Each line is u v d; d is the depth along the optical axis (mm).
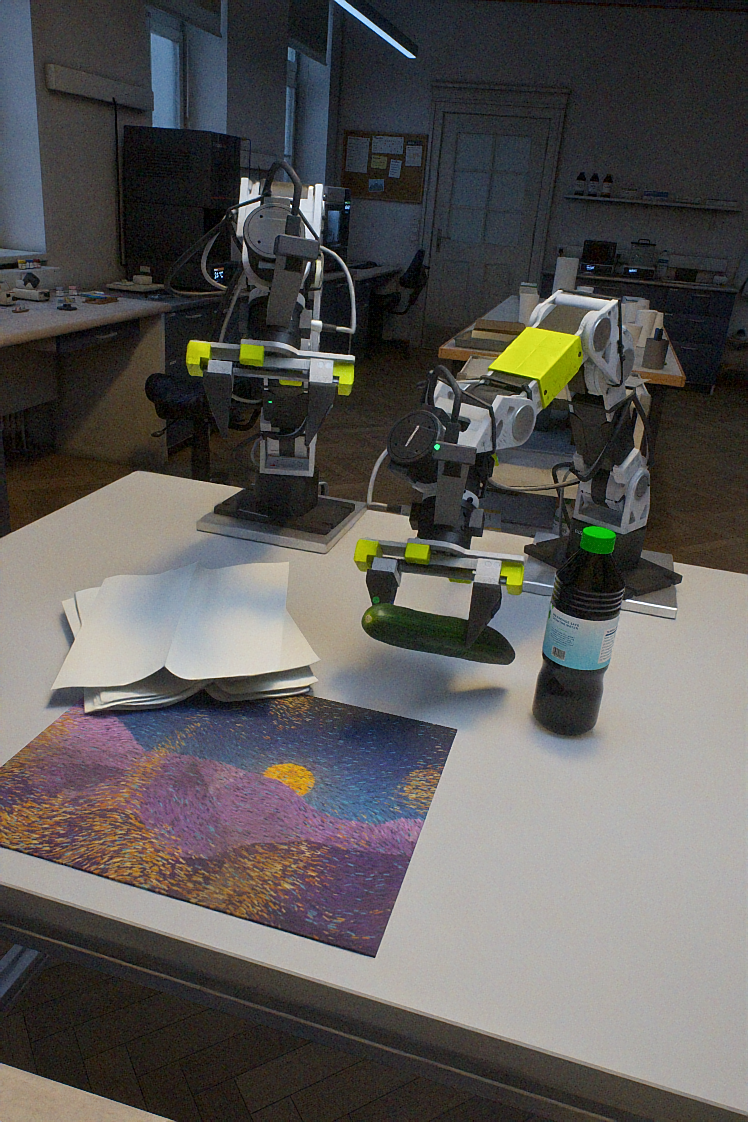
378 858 655
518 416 851
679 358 7406
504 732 829
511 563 829
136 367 4186
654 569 1180
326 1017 588
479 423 831
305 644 900
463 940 591
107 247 4711
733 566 3735
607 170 7602
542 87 7457
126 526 1243
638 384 2754
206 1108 1371
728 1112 494
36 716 795
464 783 751
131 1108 459
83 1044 1456
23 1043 1450
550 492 2741
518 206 7911
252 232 786
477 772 767
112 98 4431
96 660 843
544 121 7592
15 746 751
